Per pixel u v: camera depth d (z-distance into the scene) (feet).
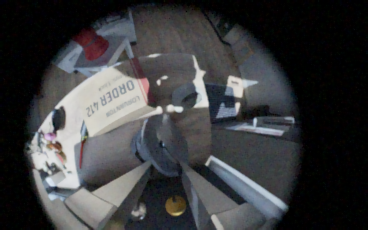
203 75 2.237
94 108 0.315
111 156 0.642
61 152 0.504
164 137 0.357
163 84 0.525
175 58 0.449
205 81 2.328
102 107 0.324
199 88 0.521
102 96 0.305
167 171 0.285
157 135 0.325
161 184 0.666
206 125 0.675
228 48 1.626
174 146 0.396
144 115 0.584
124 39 0.562
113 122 0.373
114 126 0.471
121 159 0.664
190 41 1.596
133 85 0.319
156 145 0.292
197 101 0.511
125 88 0.317
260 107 1.711
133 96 0.338
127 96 0.333
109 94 0.310
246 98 2.617
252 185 0.263
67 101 0.379
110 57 0.668
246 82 2.138
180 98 0.537
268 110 1.493
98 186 0.698
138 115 0.508
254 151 0.498
